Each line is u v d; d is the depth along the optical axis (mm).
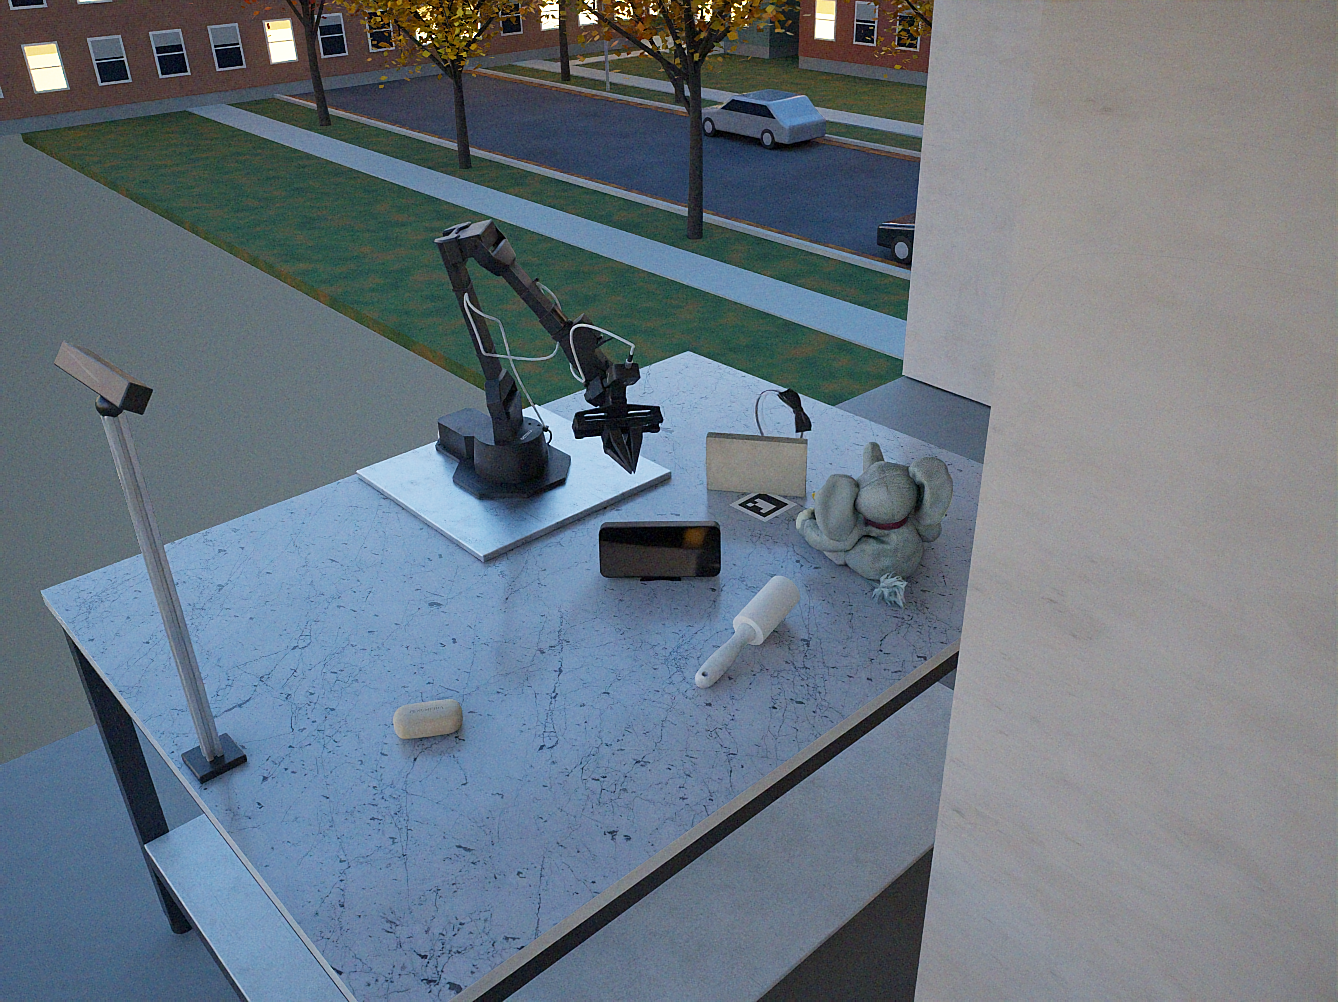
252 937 1811
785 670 1550
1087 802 1091
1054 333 942
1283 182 766
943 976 1362
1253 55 753
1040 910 1193
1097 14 824
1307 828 919
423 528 1907
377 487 2021
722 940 1786
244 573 1796
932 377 4219
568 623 1658
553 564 1800
